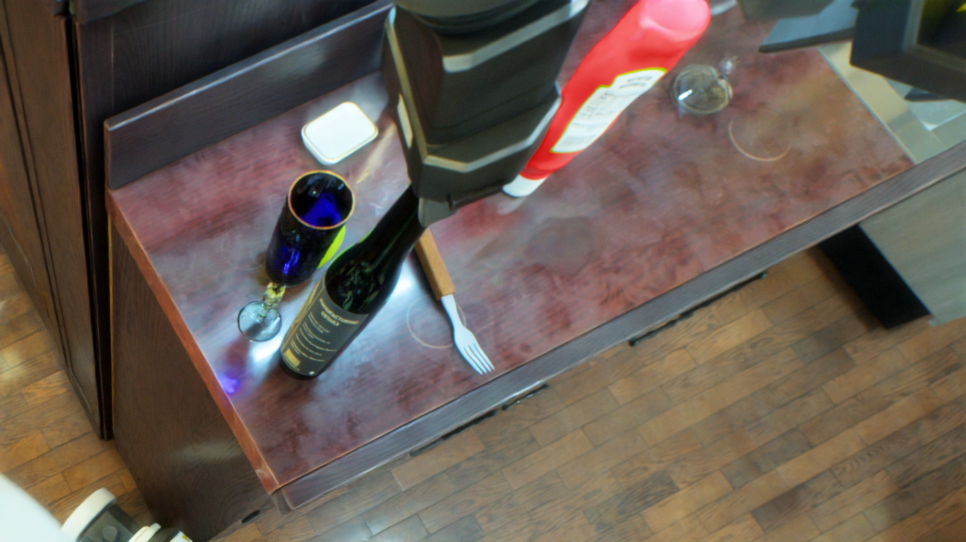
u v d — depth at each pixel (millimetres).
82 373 1153
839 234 1423
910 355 1414
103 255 654
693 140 535
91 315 788
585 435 1381
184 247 517
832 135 536
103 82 439
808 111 540
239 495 607
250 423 488
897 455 1369
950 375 1405
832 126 537
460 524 1343
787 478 1360
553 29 178
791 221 520
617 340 500
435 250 499
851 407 1391
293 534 1340
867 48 217
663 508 1349
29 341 1428
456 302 507
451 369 496
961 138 535
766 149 533
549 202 524
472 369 496
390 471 1367
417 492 1357
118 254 606
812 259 1461
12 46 532
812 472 1363
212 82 466
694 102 543
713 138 536
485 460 1370
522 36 180
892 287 1383
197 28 437
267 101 515
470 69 188
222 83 470
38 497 1358
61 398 1401
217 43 459
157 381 705
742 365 1411
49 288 1000
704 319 1433
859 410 1390
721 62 550
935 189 1226
